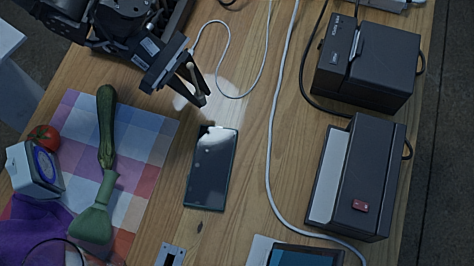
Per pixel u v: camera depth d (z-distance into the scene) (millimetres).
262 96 742
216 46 785
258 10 819
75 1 535
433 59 1652
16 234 627
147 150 700
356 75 646
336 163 675
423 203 1416
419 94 741
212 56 776
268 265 601
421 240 1367
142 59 581
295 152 698
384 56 660
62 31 551
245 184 677
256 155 697
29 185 575
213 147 693
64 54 1675
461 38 1693
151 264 627
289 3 826
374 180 584
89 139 709
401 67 652
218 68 766
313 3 826
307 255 523
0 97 882
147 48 576
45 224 631
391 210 566
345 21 688
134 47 570
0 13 1766
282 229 647
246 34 796
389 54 662
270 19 810
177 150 701
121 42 570
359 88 669
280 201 665
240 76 758
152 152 699
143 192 671
